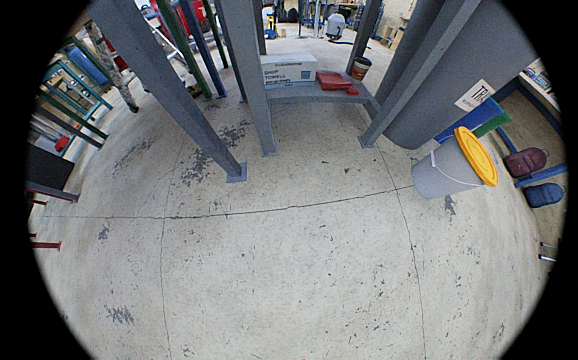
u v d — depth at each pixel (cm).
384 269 36.0
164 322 22.9
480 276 28.3
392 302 30.5
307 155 54.2
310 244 40.2
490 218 41.6
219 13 26.7
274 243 39.9
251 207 44.6
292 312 30.5
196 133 24.1
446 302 26.9
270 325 28.2
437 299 28.3
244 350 23.3
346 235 41.5
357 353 23.0
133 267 29.3
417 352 19.4
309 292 33.5
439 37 13.0
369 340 24.9
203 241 38.4
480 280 27.4
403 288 32.4
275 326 28.1
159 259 33.1
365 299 31.9
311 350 24.4
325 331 27.5
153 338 18.6
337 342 25.5
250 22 13.5
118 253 30.0
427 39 15.7
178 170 49.5
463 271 31.4
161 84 12.4
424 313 26.7
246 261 36.9
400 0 139.6
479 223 40.9
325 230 42.2
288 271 36.3
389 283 33.7
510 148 70.1
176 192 45.1
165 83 12.6
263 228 41.8
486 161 23.9
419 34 22.1
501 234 35.9
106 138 60.4
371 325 27.5
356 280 35.0
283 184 48.6
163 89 13.2
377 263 37.1
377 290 33.0
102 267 24.9
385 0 172.7
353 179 50.4
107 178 45.0
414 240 39.9
